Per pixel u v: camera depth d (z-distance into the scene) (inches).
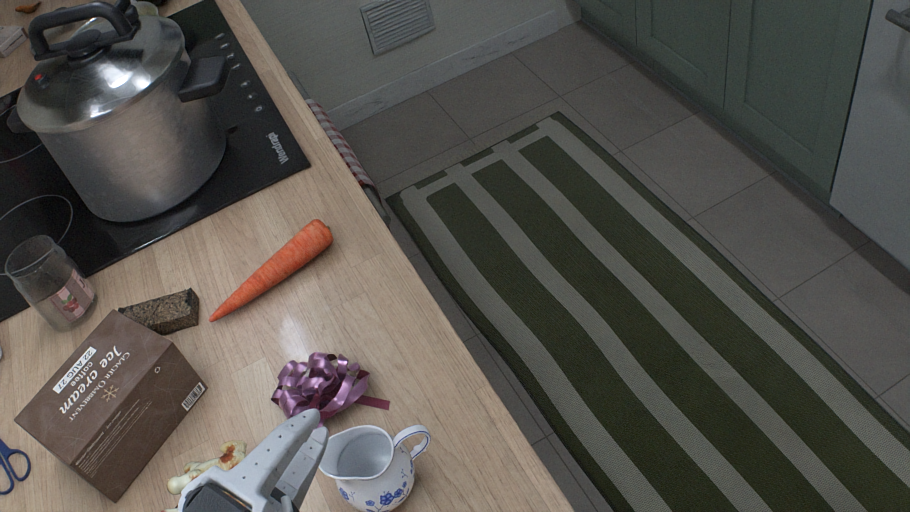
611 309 73.44
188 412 30.59
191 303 33.63
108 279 36.76
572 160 87.91
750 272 73.25
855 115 62.71
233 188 39.02
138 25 37.13
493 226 83.52
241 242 36.60
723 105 80.92
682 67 84.71
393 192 90.20
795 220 76.30
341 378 29.73
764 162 82.36
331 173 38.64
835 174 69.46
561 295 75.74
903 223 63.01
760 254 74.41
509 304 76.21
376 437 26.91
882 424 60.25
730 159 83.62
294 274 34.53
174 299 33.79
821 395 63.18
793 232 75.36
